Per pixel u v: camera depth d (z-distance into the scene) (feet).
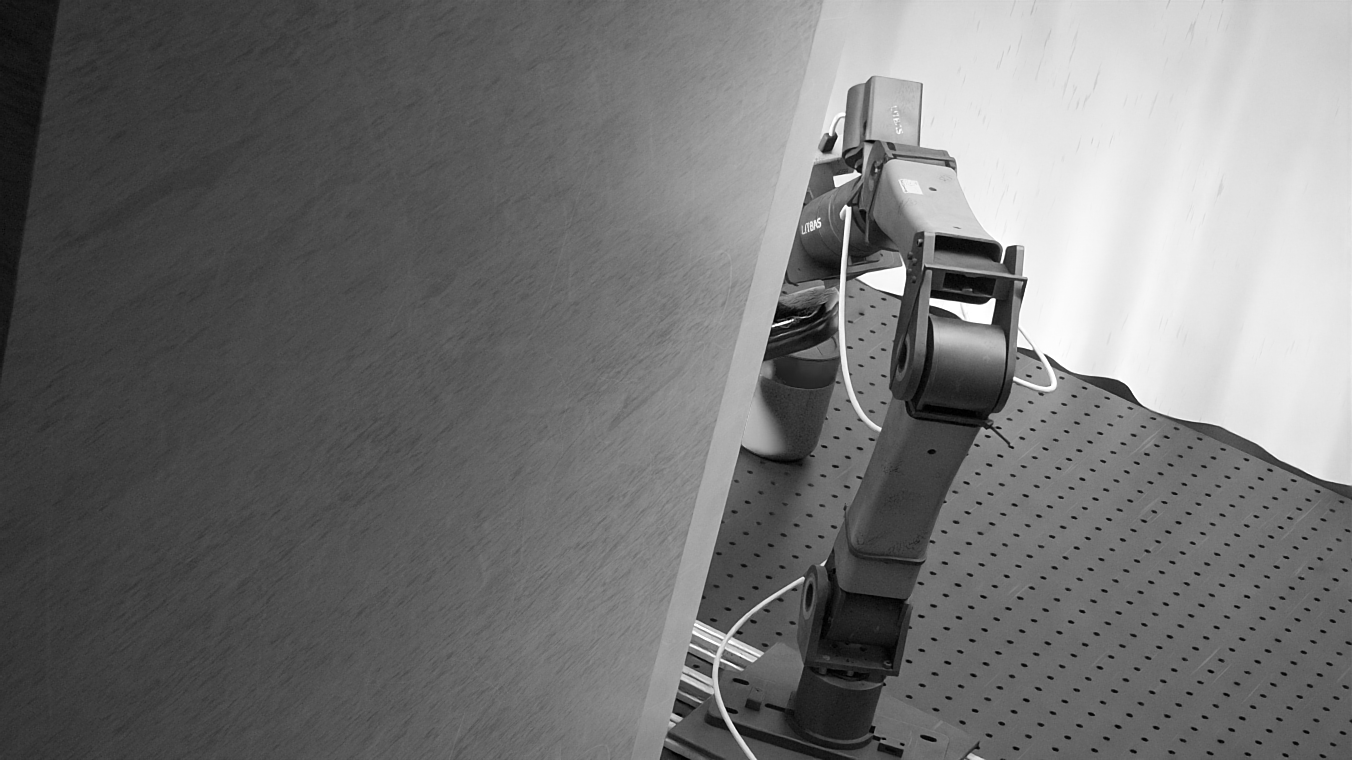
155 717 5.905
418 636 6.856
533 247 6.628
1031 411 12.154
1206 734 10.641
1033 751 10.367
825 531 11.184
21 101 4.834
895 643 9.903
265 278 5.648
